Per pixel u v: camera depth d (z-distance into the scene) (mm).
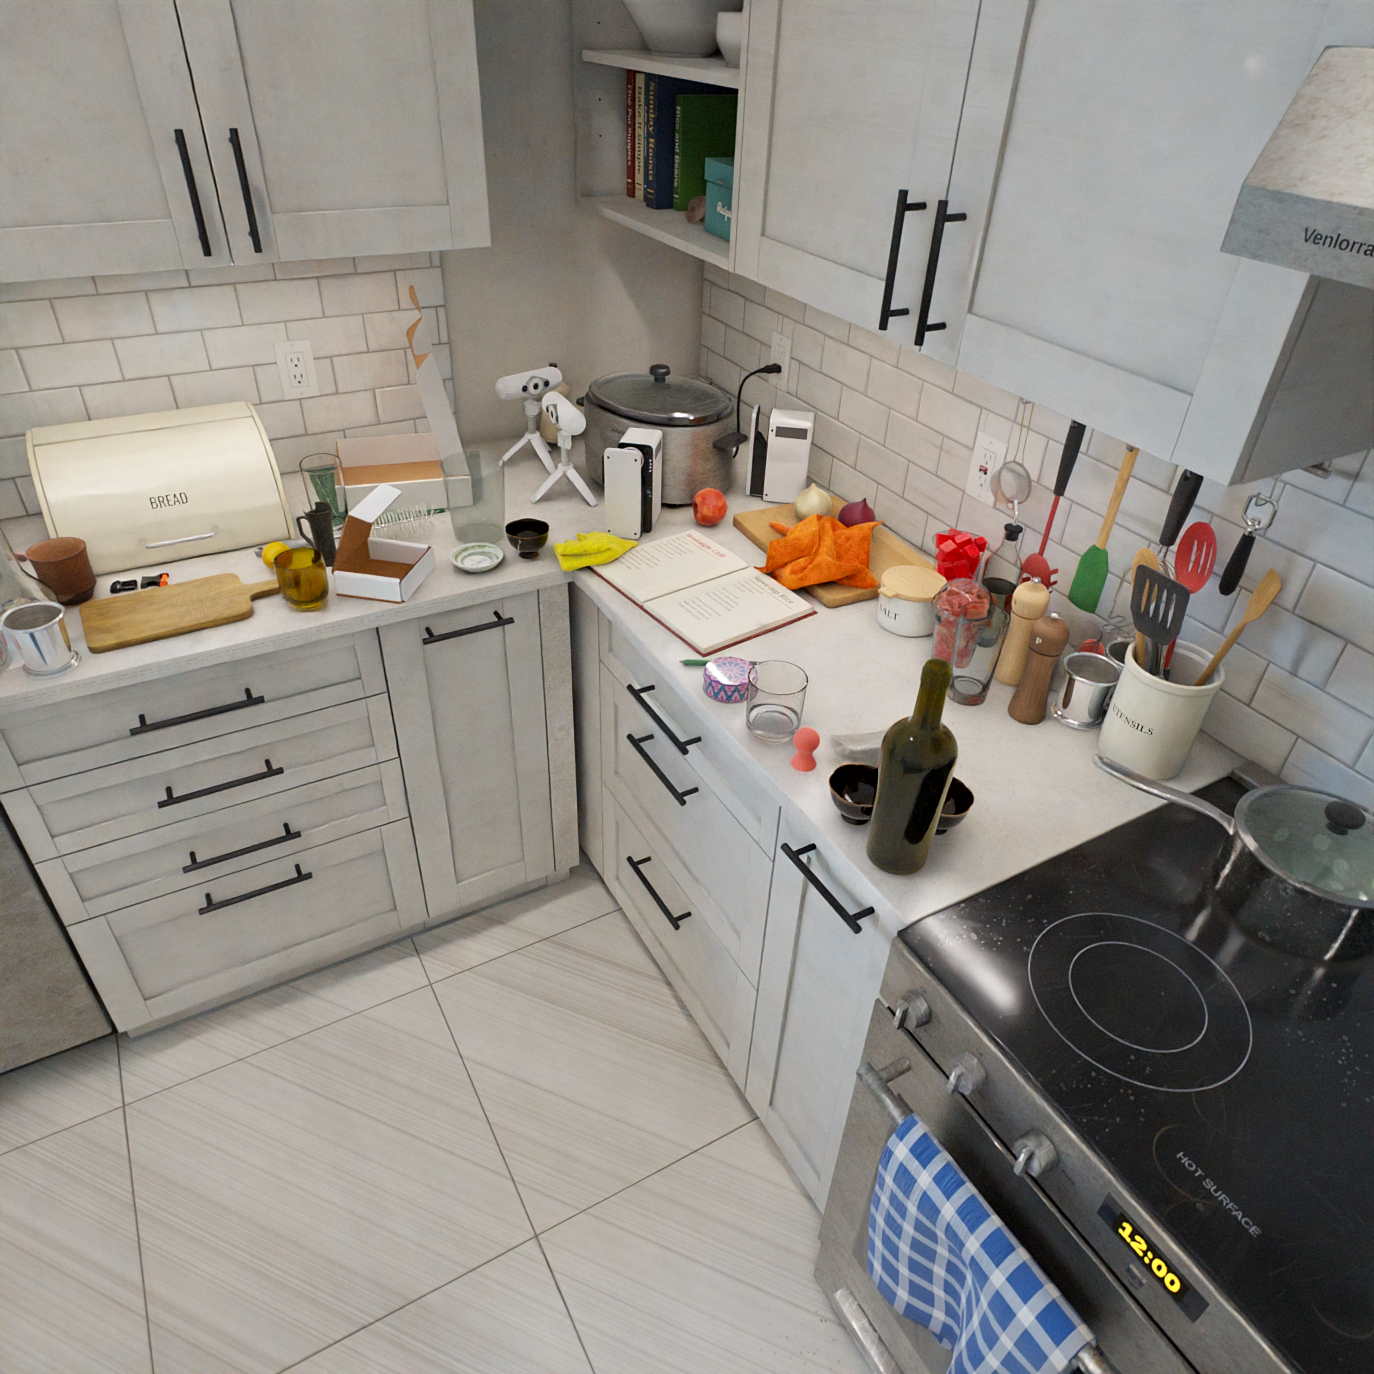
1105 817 1292
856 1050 1386
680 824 1762
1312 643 1271
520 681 1907
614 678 1837
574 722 2120
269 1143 1825
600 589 1725
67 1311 1586
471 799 2017
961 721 1451
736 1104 1925
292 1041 2000
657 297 2282
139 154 1412
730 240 1614
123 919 1745
